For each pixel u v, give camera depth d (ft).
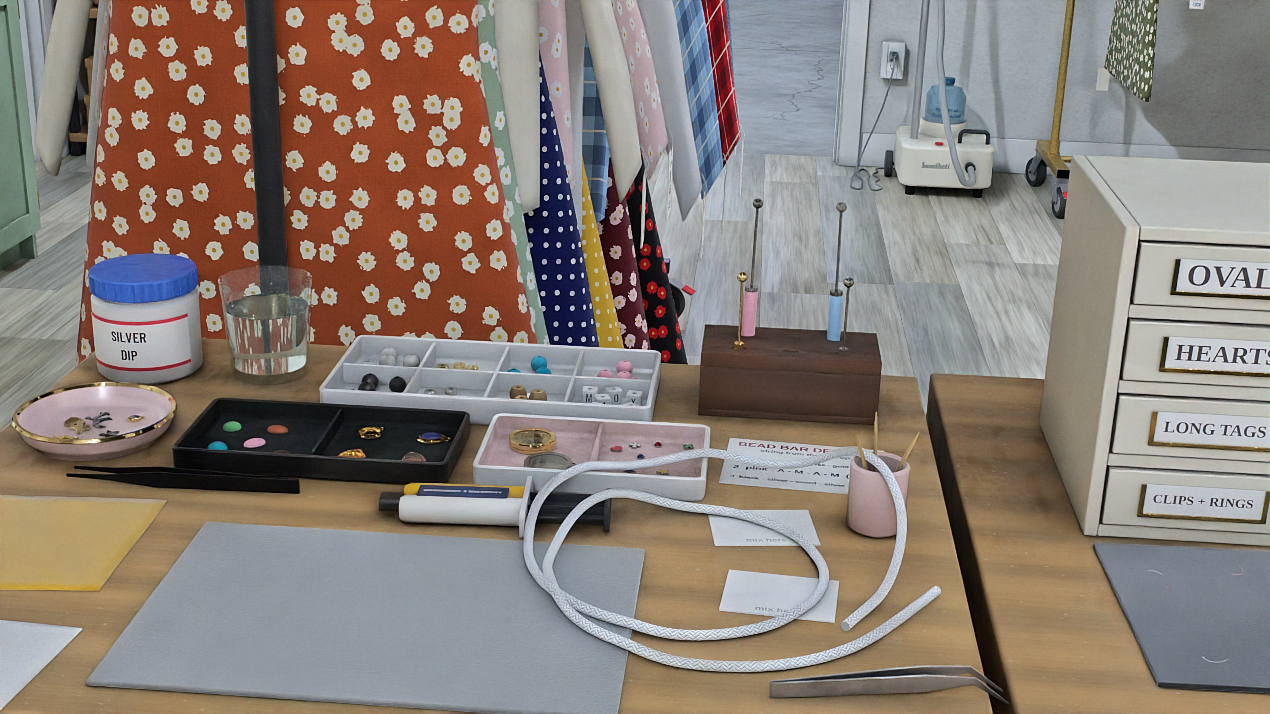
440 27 4.775
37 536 2.929
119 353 3.606
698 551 2.947
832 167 18.445
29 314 12.958
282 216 4.699
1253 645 2.661
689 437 3.383
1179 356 2.906
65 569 2.813
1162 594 2.818
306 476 3.189
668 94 6.069
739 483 3.224
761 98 22.155
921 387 11.949
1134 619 2.732
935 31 17.954
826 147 19.406
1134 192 3.063
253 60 4.519
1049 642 2.672
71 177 17.108
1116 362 2.924
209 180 5.026
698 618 2.716
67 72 5.384
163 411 3.430
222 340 3.934
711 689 2.509
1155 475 2.990
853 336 3.639
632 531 3.017
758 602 2.767
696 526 3.043
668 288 8.035
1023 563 2.936
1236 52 17.759
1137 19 16.134
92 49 18.597
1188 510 3.007
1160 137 18.148
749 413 3.549
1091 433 3.025
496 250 5.012
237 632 2.614
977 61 18.029
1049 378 3.471
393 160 4.941
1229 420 2.940
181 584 2.759
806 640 2.657
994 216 16.600
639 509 3.106
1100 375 2.975
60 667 2.519
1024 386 3.783
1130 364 2.920
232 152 4.990
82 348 5.304
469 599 2.737
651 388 3.528
